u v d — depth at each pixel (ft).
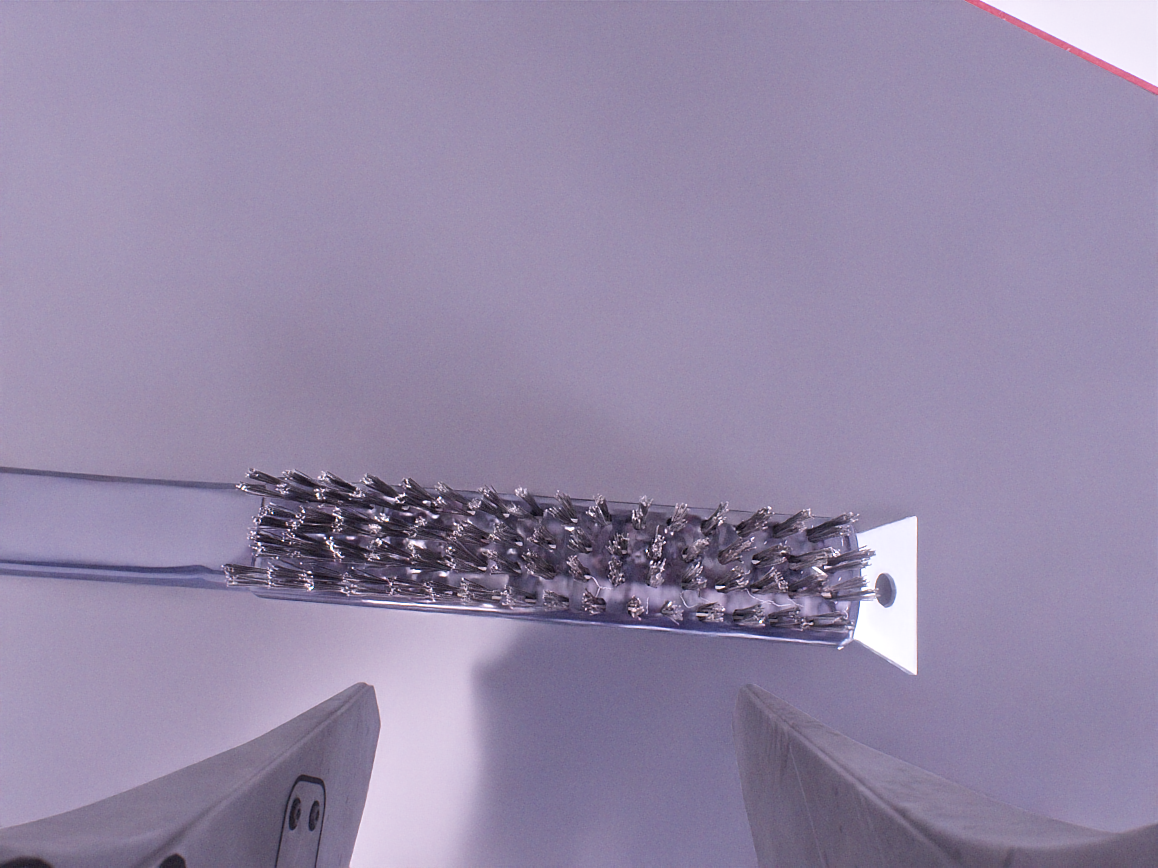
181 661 0.655
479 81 0.749
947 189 0.704
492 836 0.616
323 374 0.698
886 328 0.681
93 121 0.761
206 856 0.267
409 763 0.630
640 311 0.695
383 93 0.751
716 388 0.678
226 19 0.776
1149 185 0.695
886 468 0.657
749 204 0.710
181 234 0.733
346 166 0.738
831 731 0.374
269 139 0.748
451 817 0.620
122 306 0.721
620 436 0.674
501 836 0.616
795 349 0.681
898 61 0.731
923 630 0.630
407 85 0.752
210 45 0.771
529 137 0.734
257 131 0.750
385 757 0.632
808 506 0.654
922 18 0.738
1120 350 0.667
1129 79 3.261
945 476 0.654
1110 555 0.635
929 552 0.642
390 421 0.687
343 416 0.690
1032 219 0.694
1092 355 0.668
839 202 0.706
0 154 0.759
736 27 0.746
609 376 0.685
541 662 0.640
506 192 0.724
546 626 0.646
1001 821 0.260
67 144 0.758
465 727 0.633
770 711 0.417
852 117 0.722
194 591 0.666
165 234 0.733
